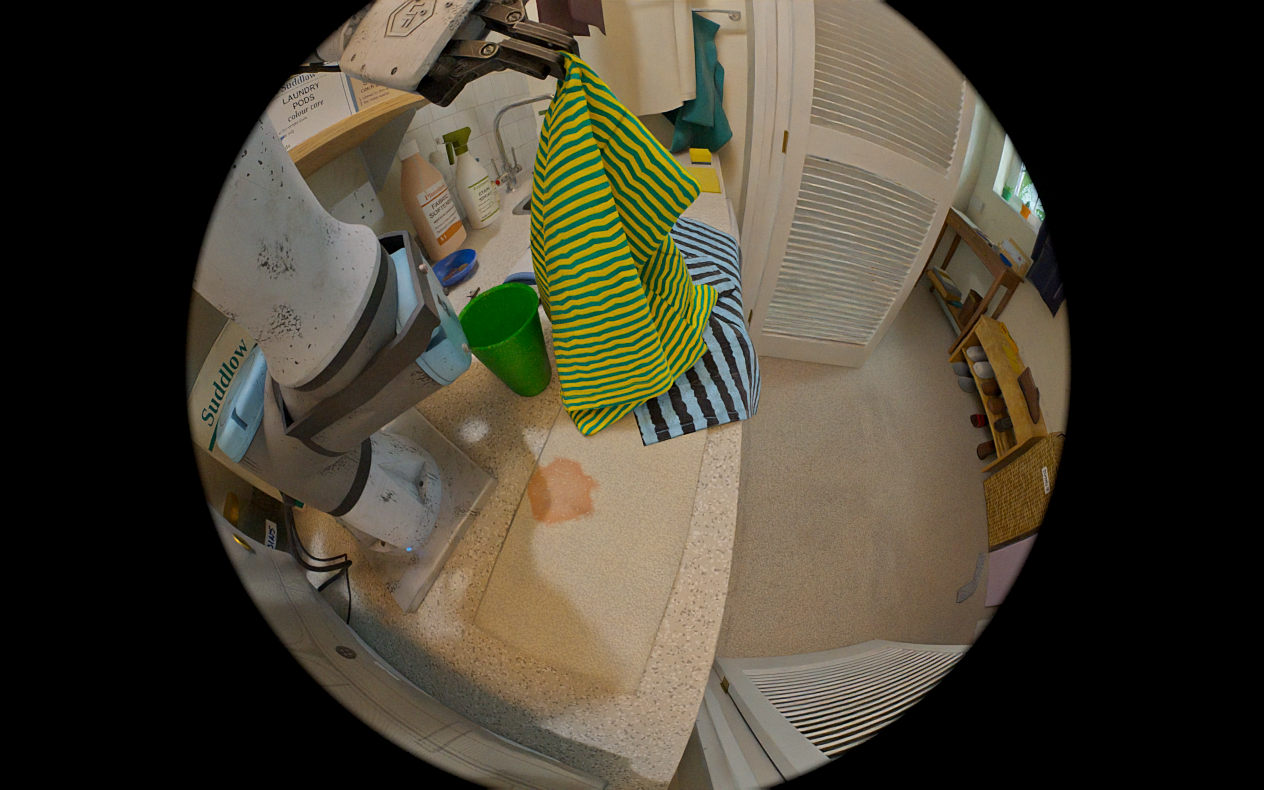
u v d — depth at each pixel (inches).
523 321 11.76
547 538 8.50
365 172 14.16
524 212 24.98
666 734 4.13
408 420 11.47
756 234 37.31
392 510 7.05
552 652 6.06
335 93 5.15
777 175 30.02
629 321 7.82
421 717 2.09
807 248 35.65
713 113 27.31
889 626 21.20
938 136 14.54
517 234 22.23
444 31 2.60
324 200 11.46
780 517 37.50
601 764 3.23
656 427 10.40
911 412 42.99
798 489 39.57
